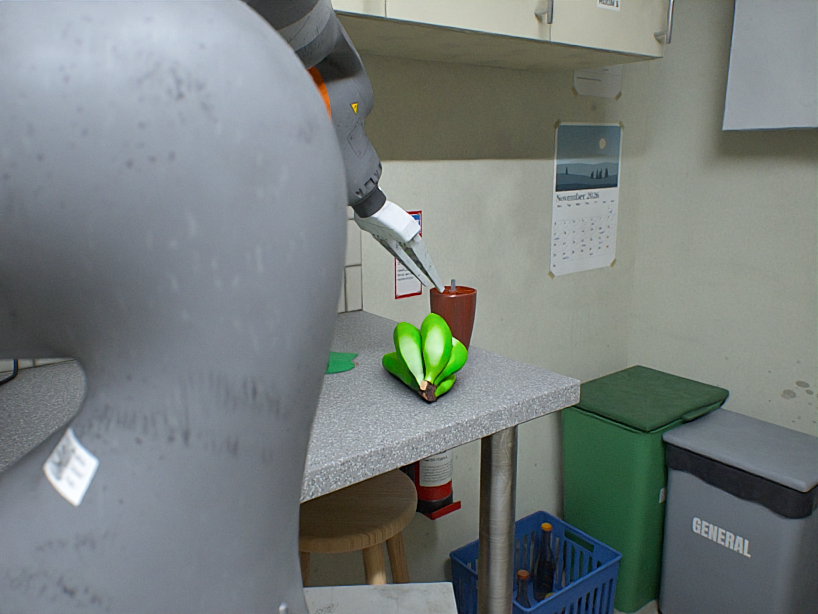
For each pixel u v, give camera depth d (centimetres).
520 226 175.1
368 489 119.8
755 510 154.0
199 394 24.5
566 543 196.4
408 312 156.6
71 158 20.9
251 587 28.4
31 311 23.2
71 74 20.7
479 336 172.8
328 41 72.7
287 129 24.4
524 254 177.9
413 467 152.6
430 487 153.8
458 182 159.1
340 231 28.1
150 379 24.2
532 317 184.5
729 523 159.6
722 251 187.4
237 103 23.0
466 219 162.8
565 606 162.3
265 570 29.1
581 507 188.8
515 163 169.8
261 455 26.7
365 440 80.8
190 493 25.2
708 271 191.5
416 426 84.9
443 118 152.9
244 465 26.2
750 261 181.7
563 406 100.1
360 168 89.0
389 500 115.7
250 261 23.9
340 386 99.6
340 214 28.0
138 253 22.3
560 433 202.0
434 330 92.6
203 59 22.5
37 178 20.8
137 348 23.8
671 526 172.6
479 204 164.6
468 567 168.6
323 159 26.3
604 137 189.8
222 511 26.1
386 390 97.8
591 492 184.7
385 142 144.2
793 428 179.0
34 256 21.7
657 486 176.0
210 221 22.8
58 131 20.7
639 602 184.3
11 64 20.4
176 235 22.5
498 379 102.3
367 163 89.7
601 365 209.0
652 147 199.8
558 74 173.8
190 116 22.1
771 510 151.0
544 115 173.3
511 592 112.7
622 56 143.0
